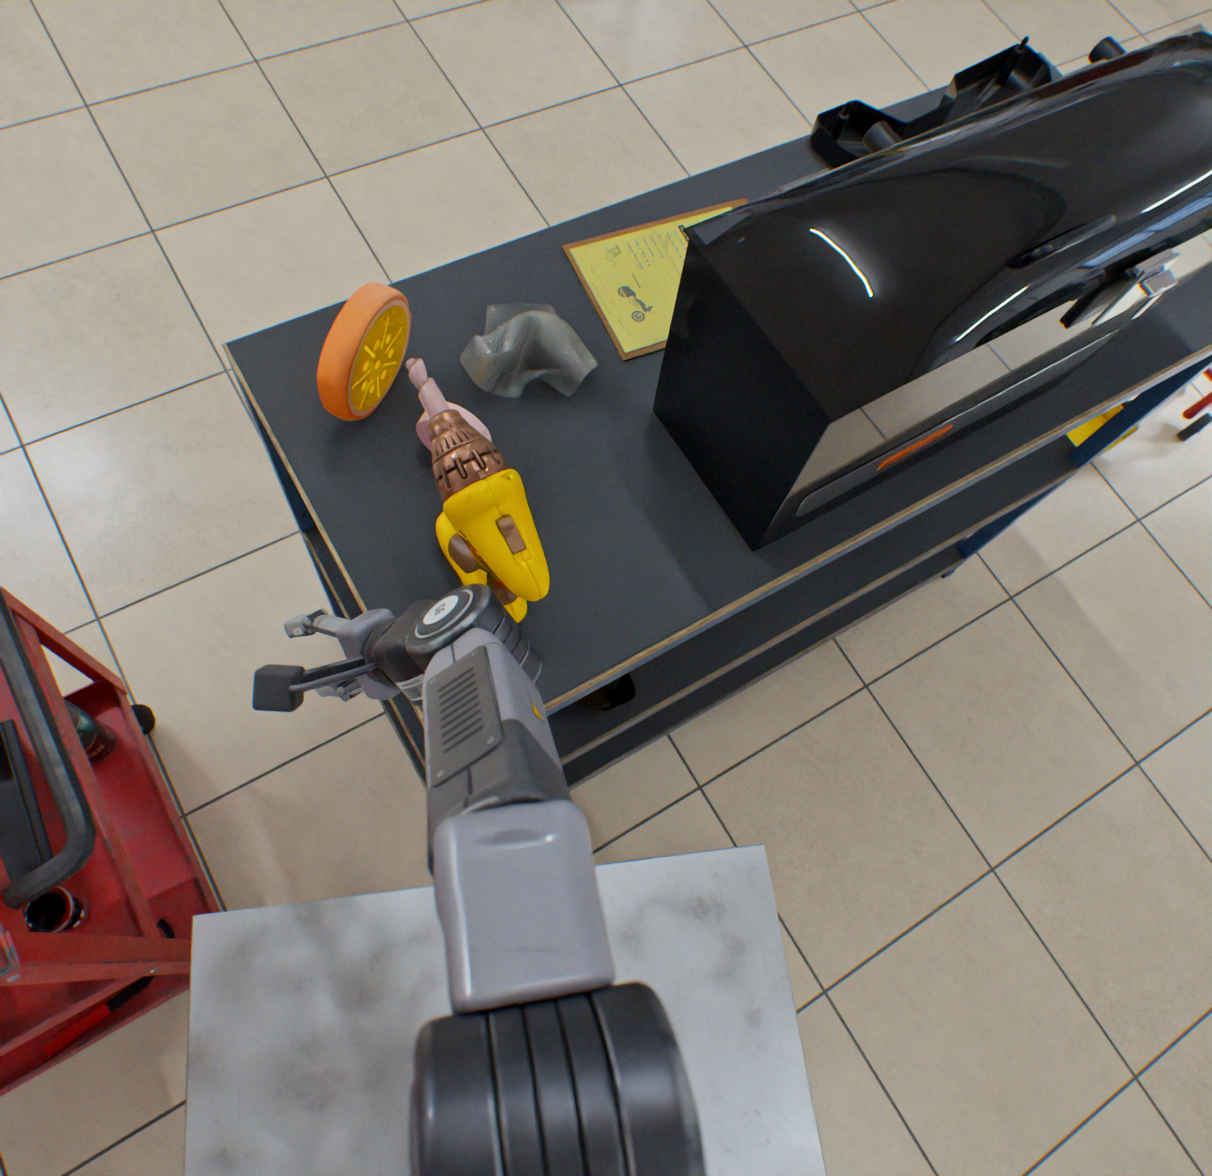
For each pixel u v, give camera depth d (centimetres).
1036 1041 158.3
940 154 69.3
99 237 194.5
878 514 93.1
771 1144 86.4
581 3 243.2
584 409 93.0
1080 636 190.2
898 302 64.6
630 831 162.4
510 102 225.9
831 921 161.3
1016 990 161.1
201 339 188.4
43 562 166.3
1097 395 103.1
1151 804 178.1
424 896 90.5
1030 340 77.1
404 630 52.3
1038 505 201.4
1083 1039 159.5
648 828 163.0
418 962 88.2
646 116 230.4
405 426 89.4
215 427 181.3
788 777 170.1
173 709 159.6
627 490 90.1
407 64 226.0
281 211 203.6
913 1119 151.0
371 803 158.2
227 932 86.9
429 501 86.7
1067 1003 161.5
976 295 66.1
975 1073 155.0
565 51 235.4
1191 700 188.1
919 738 176.7
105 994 99.9
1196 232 76.3
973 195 67.6
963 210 67.0
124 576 167.4
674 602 86.2
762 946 93.1
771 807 167.5
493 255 98.9
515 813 32.2
